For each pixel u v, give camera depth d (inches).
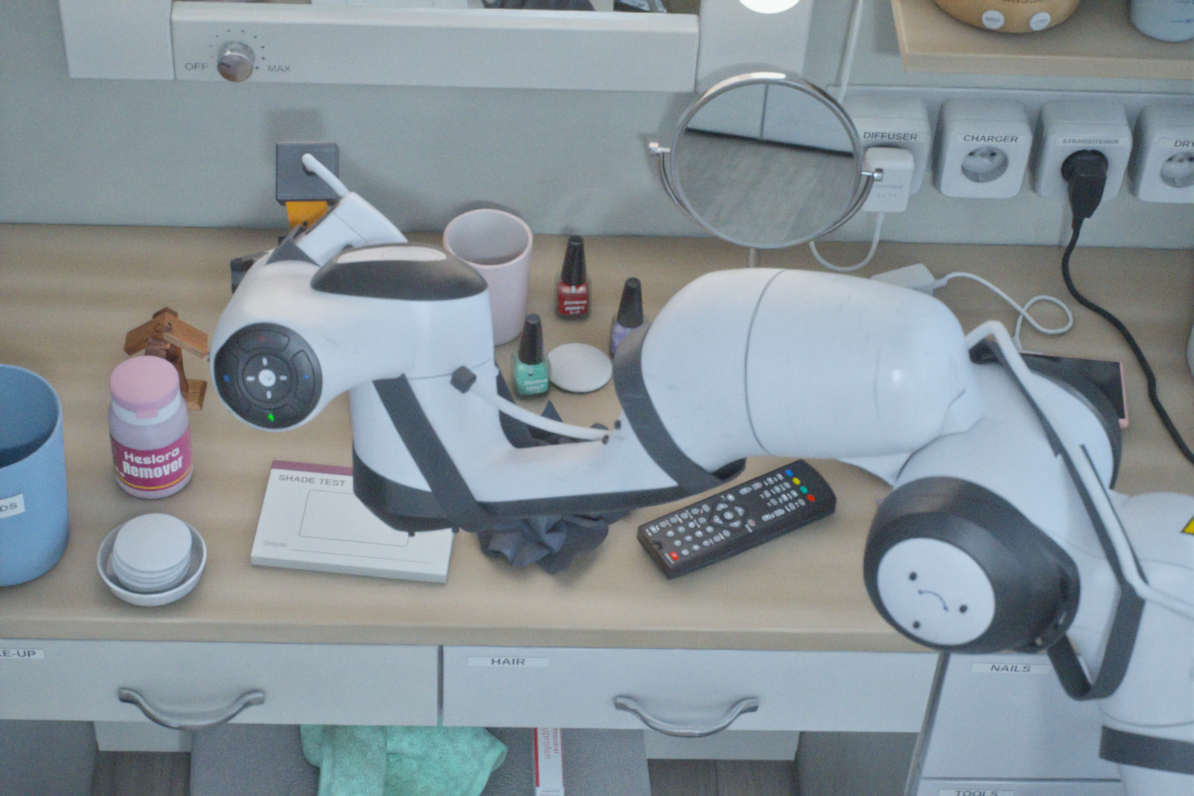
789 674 74.21
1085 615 53.20
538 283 82.87
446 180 83.17
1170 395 80.39
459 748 81.26
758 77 73.35
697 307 55.32
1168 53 70.32
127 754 104.91
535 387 78.47
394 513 60.71
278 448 76.86
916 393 53.12
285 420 58.67
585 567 73.93
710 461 56.64
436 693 74.60
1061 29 70.90
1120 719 54.12
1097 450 55.15
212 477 75.85
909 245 85.14
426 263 59.67
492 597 72.92
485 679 74.13
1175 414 79.77
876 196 79.83
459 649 73.08
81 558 73.26
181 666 73.44
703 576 73.88
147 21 76.44
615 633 72.48
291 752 83.04
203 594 72.49
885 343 53.13
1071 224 85.07
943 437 54.17
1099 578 52.75
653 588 73.45
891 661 73.85
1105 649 52.57
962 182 81.00
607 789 82.55
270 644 72.78
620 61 77.90
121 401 72.36
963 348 54.23
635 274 83.42
